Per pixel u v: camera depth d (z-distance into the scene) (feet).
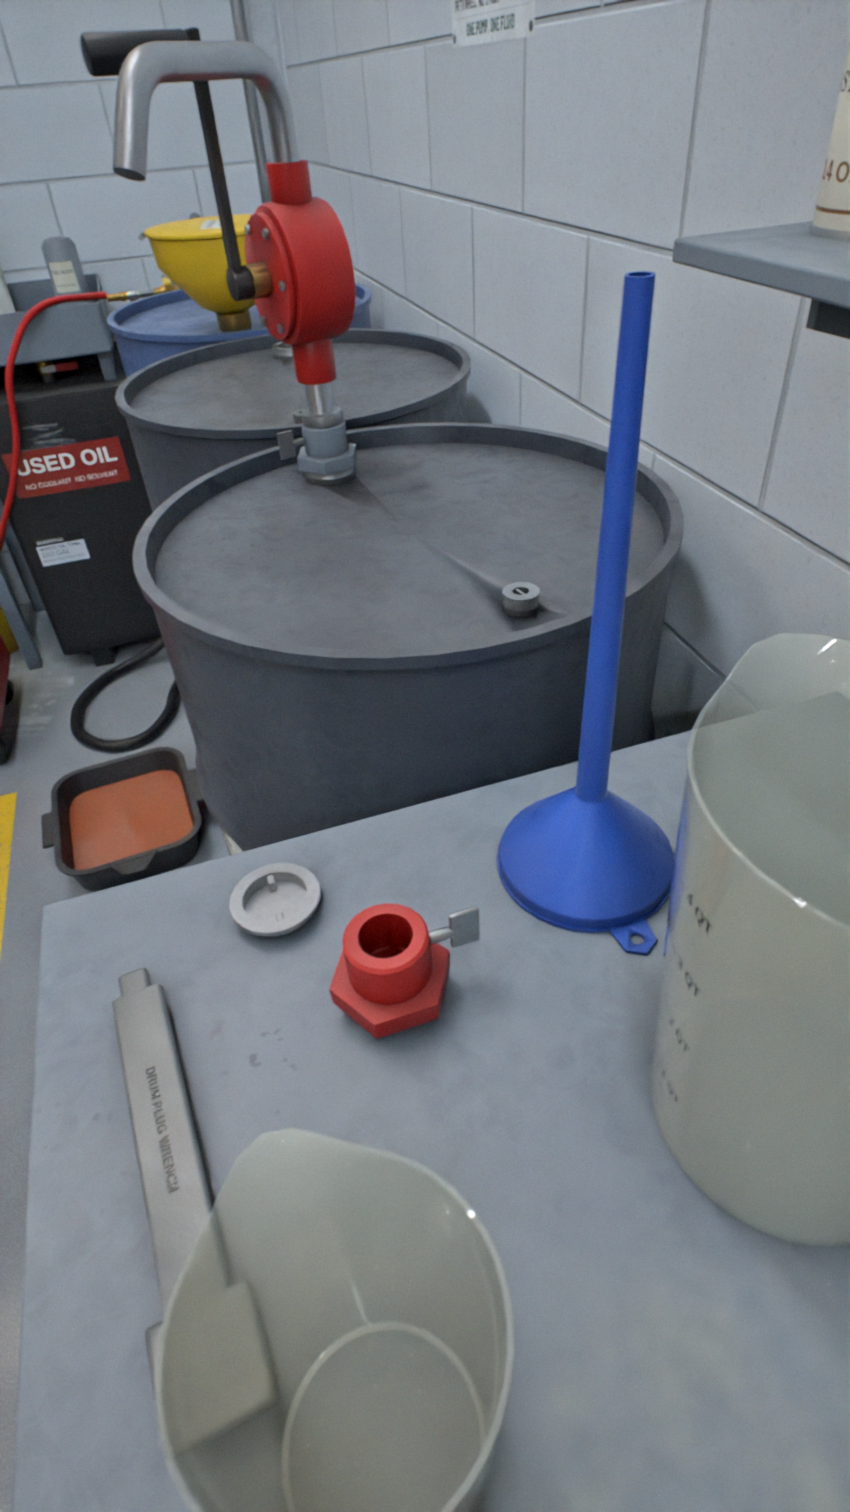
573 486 3.170
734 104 2.373
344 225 6.735
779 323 2.416
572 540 2.807
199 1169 1.434
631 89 2.800
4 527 7.349
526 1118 1.539
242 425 3.990
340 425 3.238
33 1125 1.584
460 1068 1.625
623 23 2.754
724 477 2.837
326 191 7.017
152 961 1.870
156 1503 1.147
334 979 1.694
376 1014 1.622
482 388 4.749
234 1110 1.584
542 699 2.398
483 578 2.631
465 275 4.577
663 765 2.291
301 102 7.081
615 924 1.857
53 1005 1.793
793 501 2.544
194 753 7.255
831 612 2.505
